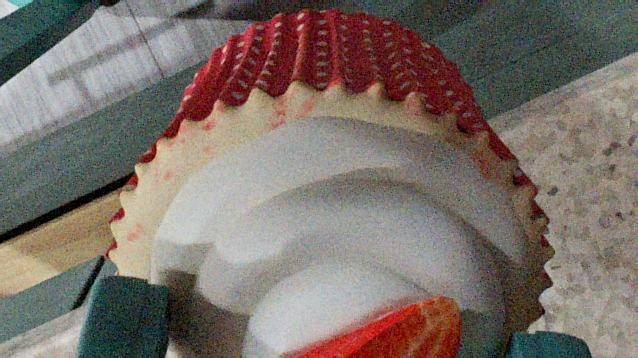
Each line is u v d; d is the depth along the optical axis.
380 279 0.201
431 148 0.210
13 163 1.204
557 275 0.480
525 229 0.217
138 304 0.206
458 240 0.206
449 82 0.234
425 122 0.210
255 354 0.203
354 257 0.203
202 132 0.213
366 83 0.215
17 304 0.658
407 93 0.213
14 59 0.981
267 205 0.206
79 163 1.013
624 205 0.475
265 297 0.205
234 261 0.206
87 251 0.970
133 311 0.204
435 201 0.210
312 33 0.238
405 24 0.919
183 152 0.214
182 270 0.215
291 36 0.240
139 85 1.381
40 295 0.653
